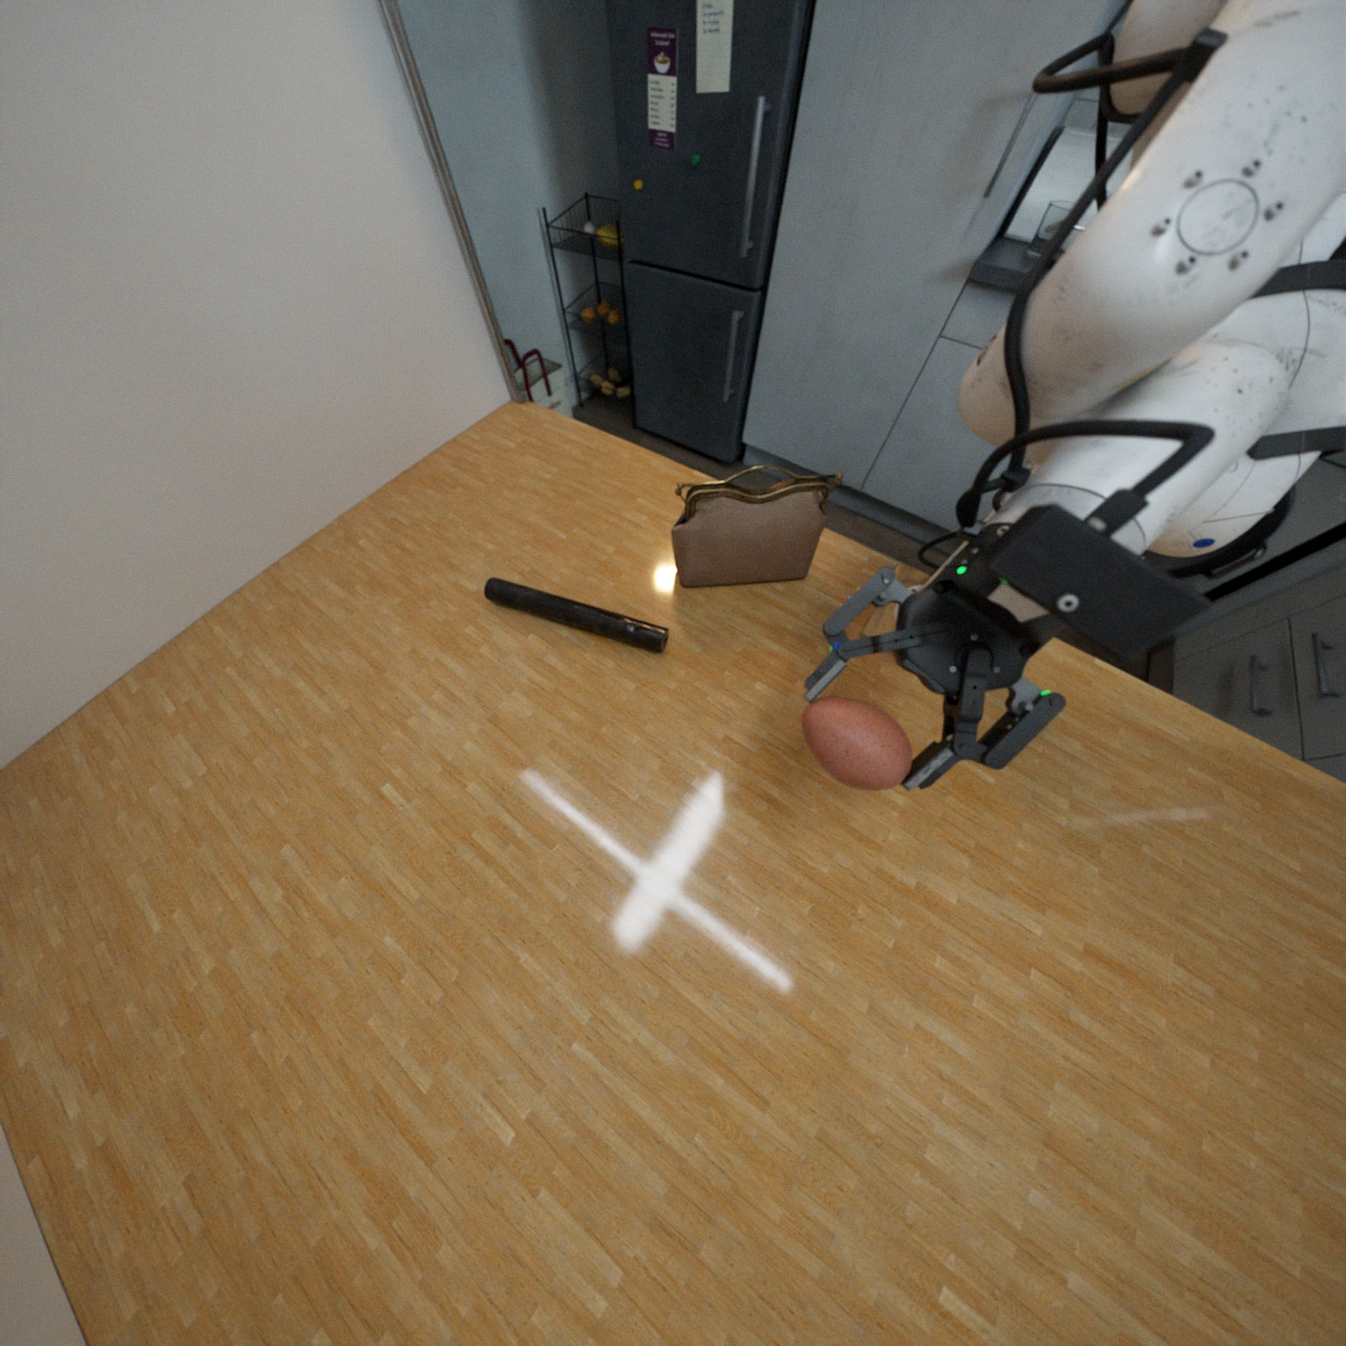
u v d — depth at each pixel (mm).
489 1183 316
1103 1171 307
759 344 1387
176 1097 340
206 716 529
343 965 393
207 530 566
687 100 968
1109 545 133
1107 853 428
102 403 424
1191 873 414
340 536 690
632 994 381
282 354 534
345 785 483
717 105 945
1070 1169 309
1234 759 473
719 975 388
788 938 401
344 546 678
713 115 964
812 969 388
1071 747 487
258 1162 320
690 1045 361
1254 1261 274
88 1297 276
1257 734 876
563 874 434
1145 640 135
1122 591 135
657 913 415
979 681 222
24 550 428
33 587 447
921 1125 328
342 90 443
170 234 402
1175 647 1225
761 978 386
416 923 412
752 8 790
